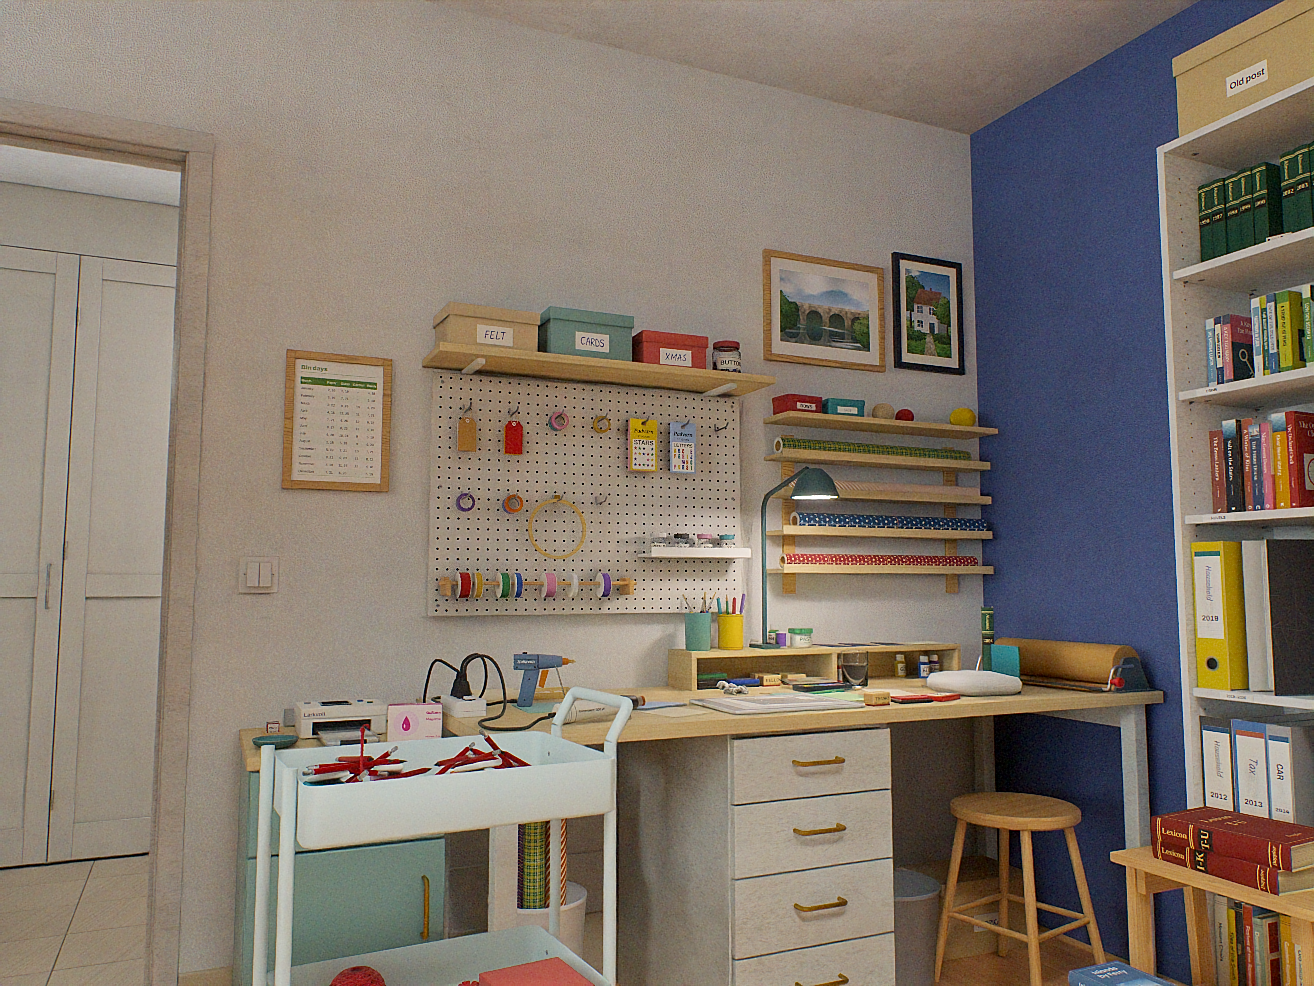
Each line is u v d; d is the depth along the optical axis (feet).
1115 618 9.046
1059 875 9.515
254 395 7.671
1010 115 10.495
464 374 8.261
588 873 8.487
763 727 6.806
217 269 7.633
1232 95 7.118
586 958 8.371
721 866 6.842
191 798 7.260
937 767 10.145
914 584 10.213
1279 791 6.587
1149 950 6.312
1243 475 7.257
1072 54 9.372
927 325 10.526
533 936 5.278
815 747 7.045
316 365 7.852
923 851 9.985
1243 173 7.281
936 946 8.357
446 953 5.063
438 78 8.506
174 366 7.581
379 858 6.423
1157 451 8.714
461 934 7.953
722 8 8.623
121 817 12.288
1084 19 8.791
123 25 7.494
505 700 6.877
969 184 10.990
